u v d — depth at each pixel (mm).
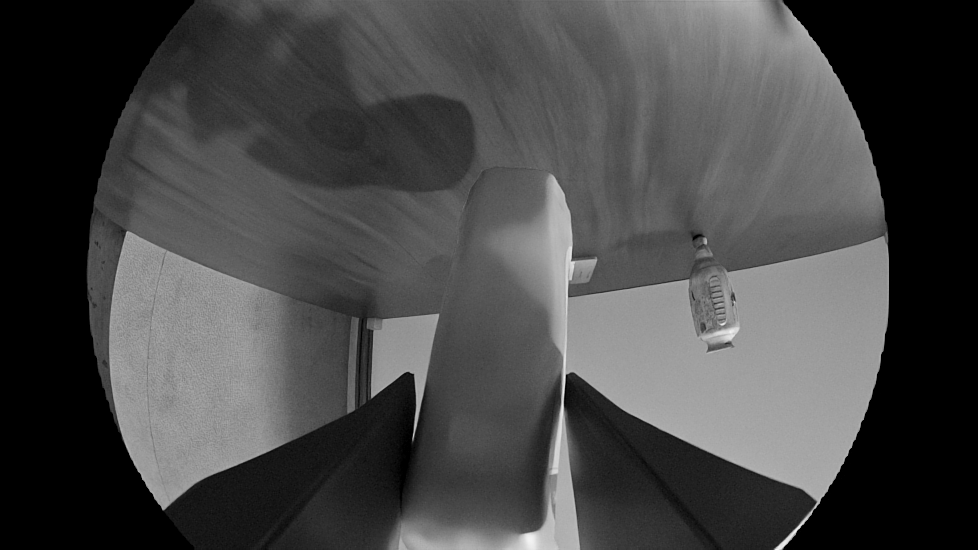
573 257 379
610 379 480
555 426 76
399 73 135
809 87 88
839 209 205
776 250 346
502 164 213
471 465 60
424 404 74
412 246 341
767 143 156
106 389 637
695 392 410
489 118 171
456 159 207
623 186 234
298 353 685
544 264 101
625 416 56
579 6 98
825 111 96
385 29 108
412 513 59
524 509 56
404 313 662
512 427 65
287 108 142
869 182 120
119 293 246
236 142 156
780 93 108
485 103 159
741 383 376
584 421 67
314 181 216
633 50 117
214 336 470
